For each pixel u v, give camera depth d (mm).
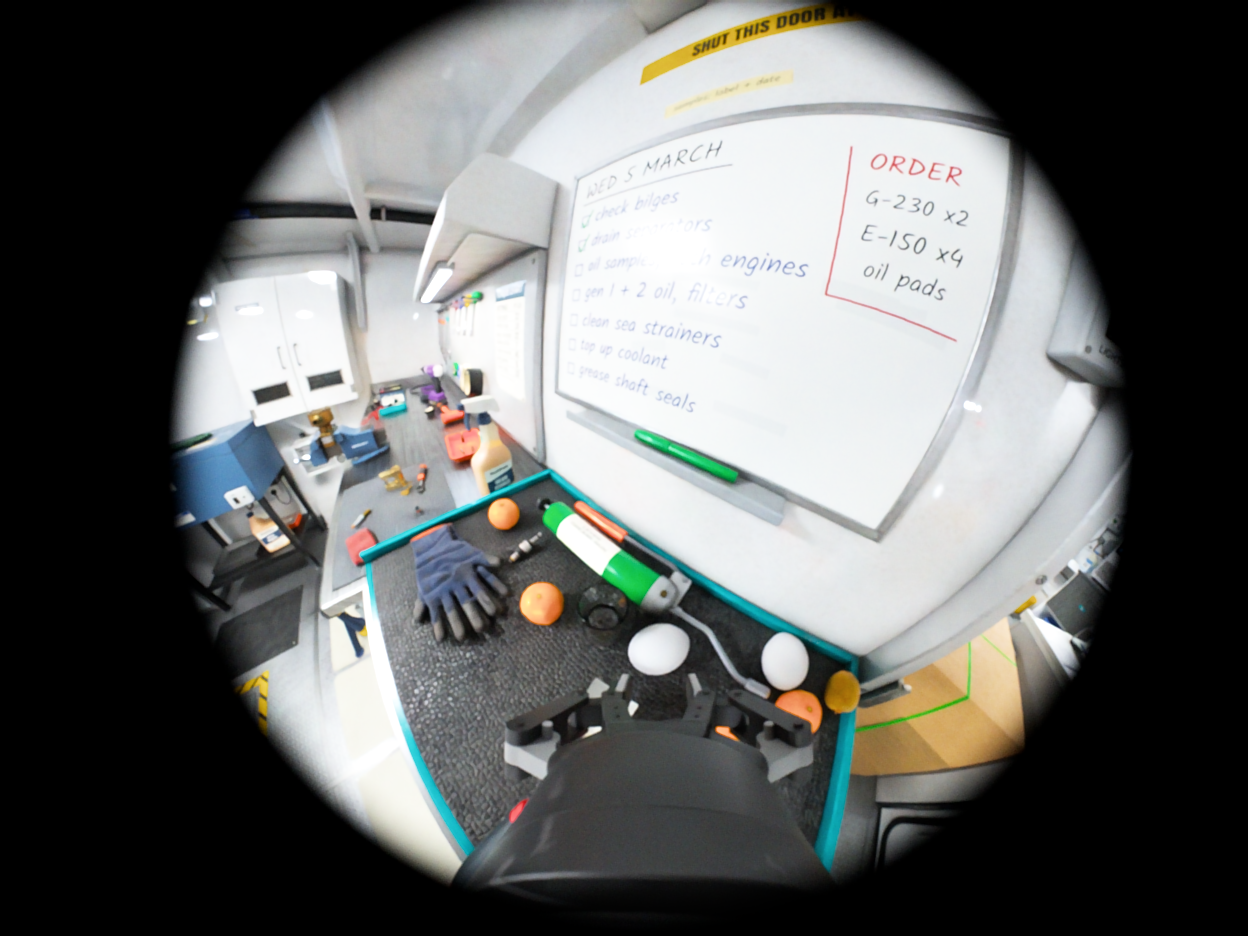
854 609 210
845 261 129
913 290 103
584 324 338
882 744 251
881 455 161
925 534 145
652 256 235
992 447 91
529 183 242
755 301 192
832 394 177
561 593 275
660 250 226
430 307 1157
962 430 109
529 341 434
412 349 1175
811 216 128
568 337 370
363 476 456
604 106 168
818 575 236
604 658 229
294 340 421
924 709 203
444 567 258
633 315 280
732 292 201
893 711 271
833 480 196
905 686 128
